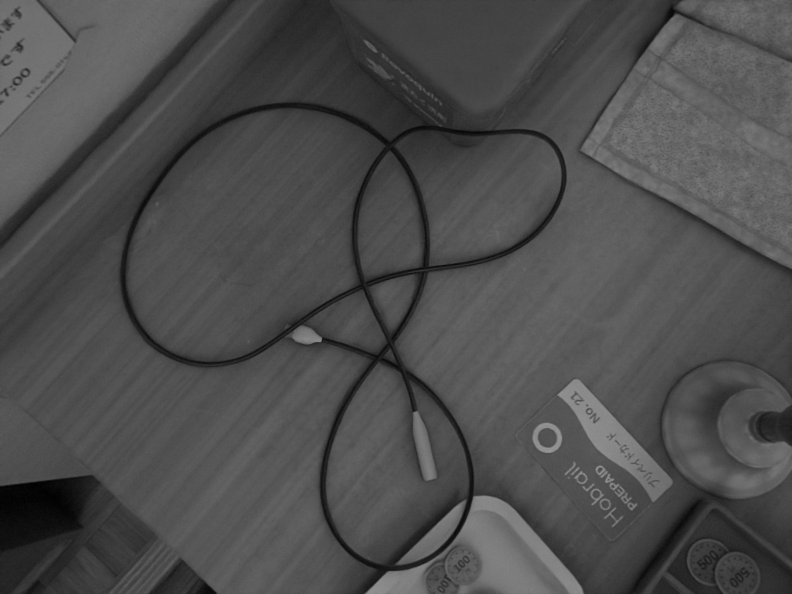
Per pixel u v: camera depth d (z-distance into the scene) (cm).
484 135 64.7
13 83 53.8
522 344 68.4
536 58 59.7
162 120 65.4
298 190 69.8
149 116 64.3
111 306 68.8
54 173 64.8
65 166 65.3
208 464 67.5
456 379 68.1
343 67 70.9
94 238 69.4
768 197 68.5
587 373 68.1
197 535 66.9
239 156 70.1
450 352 68.3
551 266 69.1
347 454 67.5
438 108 64.4
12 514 122.1
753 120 69.2
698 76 69.3
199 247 69.3
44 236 63.6
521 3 59.9
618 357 68.3
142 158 67.1
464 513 64.8
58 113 59.9
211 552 66.7
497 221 69.5
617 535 66.7
